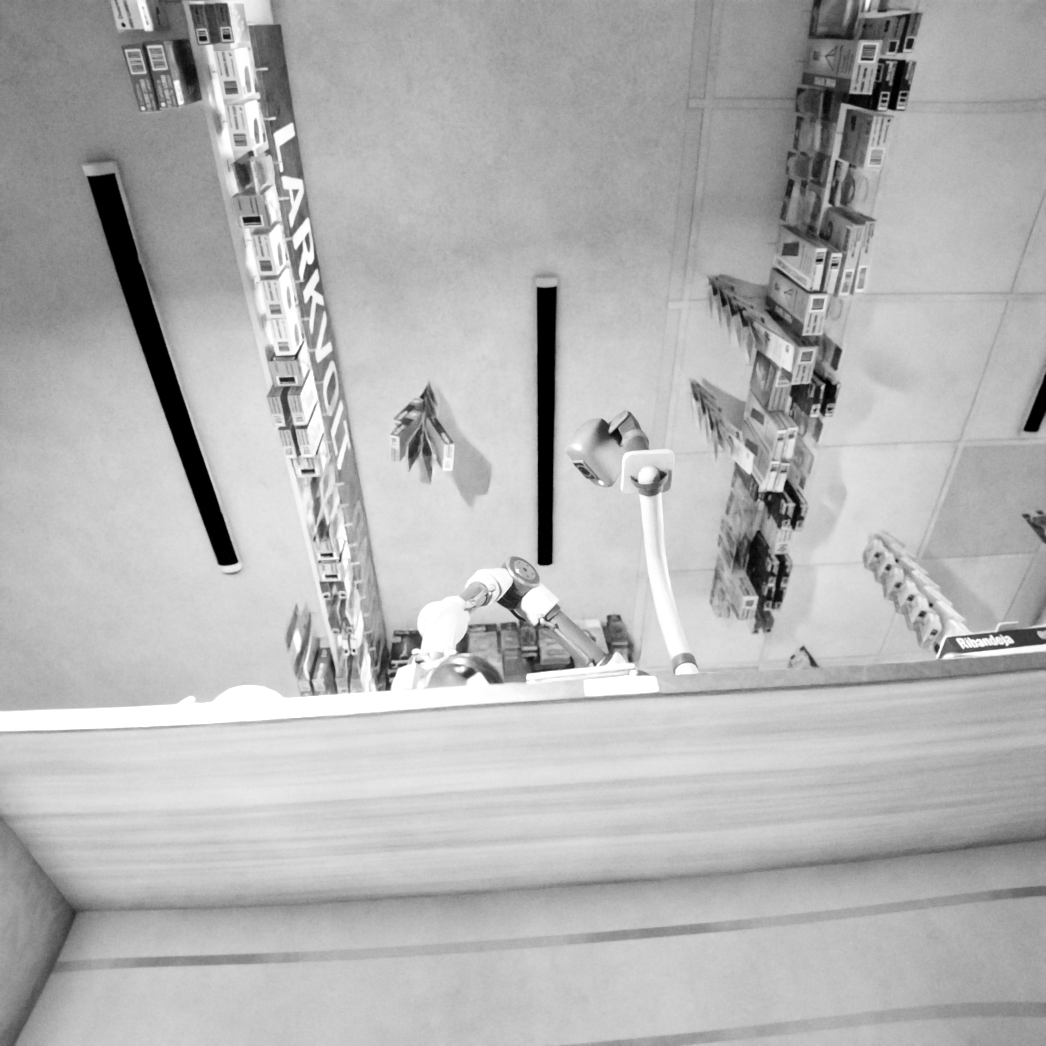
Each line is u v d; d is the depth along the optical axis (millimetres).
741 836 728
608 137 2148
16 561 2326
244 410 2075
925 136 2188
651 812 693
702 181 2232
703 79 2070
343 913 740
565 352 2529
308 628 2579
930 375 2677
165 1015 658
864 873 764
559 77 2049
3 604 2425
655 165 2202
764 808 702
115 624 2508
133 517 2260
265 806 646
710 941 712
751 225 2322
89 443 2102
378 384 2553
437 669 670
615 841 718
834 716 626
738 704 608
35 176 1683
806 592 3276
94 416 2054
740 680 608
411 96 2052
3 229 1745
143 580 2405
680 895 751
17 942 645
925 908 729
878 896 743
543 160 2174
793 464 2745
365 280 2343
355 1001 670
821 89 2100
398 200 2212
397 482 2794
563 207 2254
